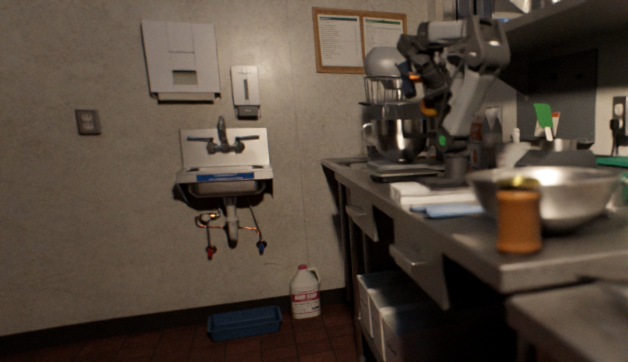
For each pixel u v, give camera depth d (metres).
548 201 0.858
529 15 1.389
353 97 3.004
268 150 2.840
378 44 3.005
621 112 1.481
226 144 2.691
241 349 2.535
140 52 2.564
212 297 2.866
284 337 2.672
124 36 2.530
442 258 1.026
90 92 2.511
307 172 2.966
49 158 2.492
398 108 3.118
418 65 1.426
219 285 2.871
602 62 1.623
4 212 2.470
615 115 1.509
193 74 2.591
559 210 0.870
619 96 1.490
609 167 1.381
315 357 2.442
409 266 1.125
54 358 2.485
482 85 1.280
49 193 2.512
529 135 2.084
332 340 2.628
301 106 2.900
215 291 2.867
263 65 2.793
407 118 3.149
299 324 2.841
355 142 3.047
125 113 2.576
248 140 2.792
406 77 1.497
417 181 1.430
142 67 2.576
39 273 2.548
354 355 2.457
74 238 2.574
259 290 2.960
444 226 1.035
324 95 2.940
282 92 2.851
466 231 0.985
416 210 1.191
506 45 1.257
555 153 1.395
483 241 0.902
